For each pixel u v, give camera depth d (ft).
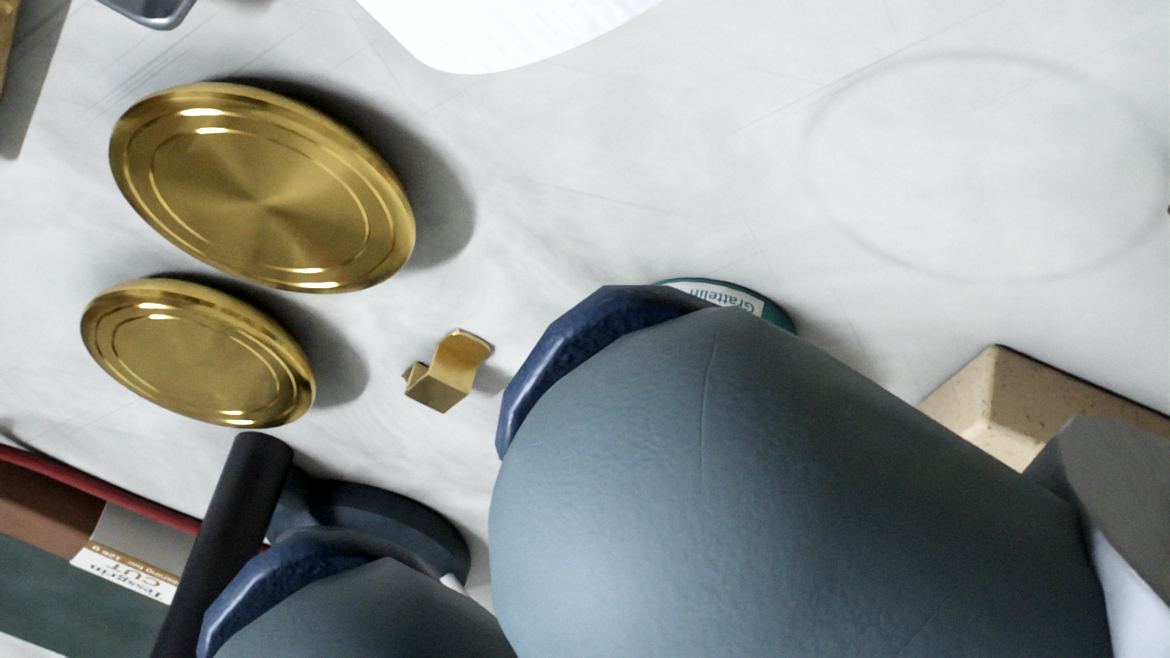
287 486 2.371
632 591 0.284
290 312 2.093
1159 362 1.801
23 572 2.888
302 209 1.819
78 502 2.584
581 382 0.305
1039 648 0.294
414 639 0.349
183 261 2.055
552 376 0.330
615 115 1.680
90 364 2.304
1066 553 0.302
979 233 1.701
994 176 1.632
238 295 2.088
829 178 1.685
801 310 1.864
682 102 1.645
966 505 0.296
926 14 1.490
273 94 1.716
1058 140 1.576
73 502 2.581
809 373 0.298
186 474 2.501
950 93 1.558
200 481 2.509
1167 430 1.857
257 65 1.739
